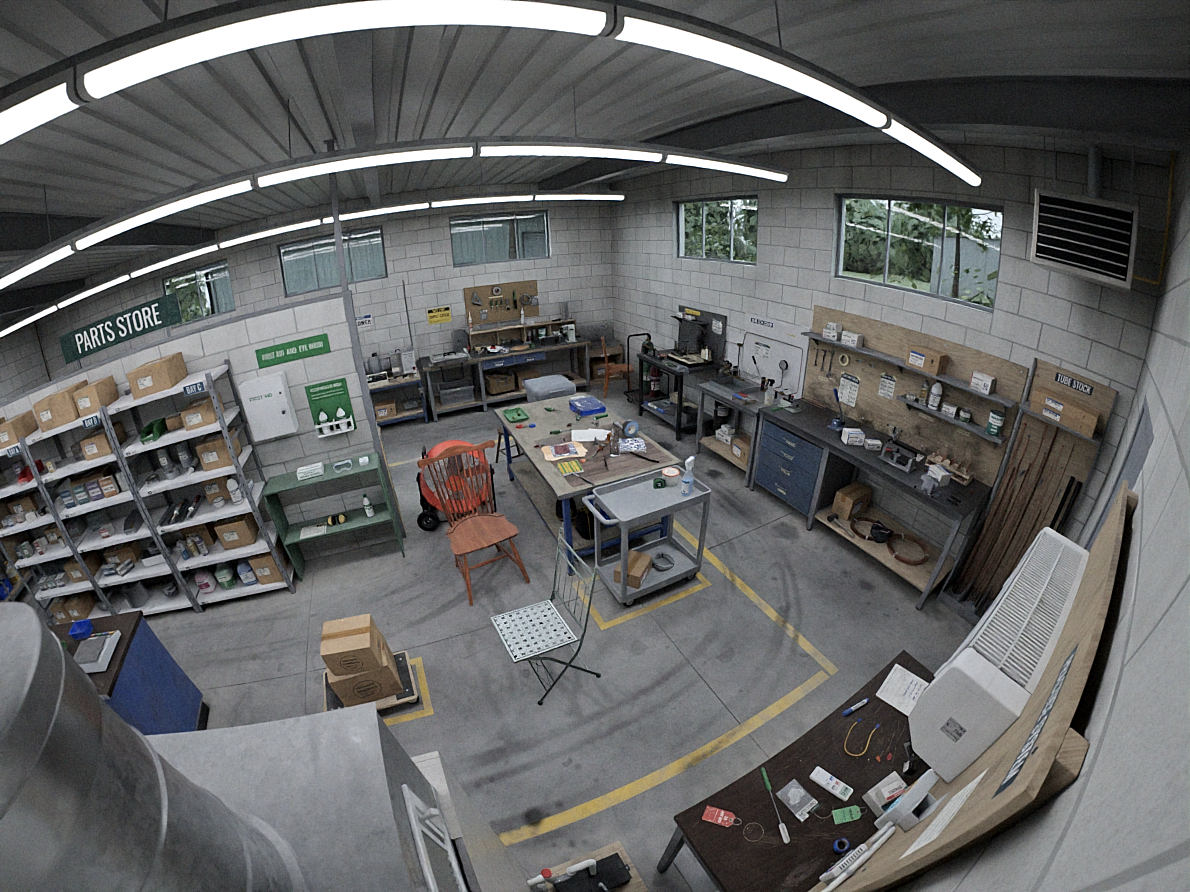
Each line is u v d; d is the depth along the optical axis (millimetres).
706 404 5822
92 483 2091
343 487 3446
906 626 2539
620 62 1741
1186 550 204
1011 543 2321
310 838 281
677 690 2394
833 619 2736
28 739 71
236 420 2839
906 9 782
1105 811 112
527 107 2456
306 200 4423
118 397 2210
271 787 323
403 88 1801
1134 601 318
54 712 96
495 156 3978
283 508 3265
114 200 1709
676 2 1105
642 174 5673
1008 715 465
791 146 3299
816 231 3526
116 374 2205
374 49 1272
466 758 2011
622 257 6896
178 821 149
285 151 2347
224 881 151
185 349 2454
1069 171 1326
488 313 6735
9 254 1003
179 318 2378
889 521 3396
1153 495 432
